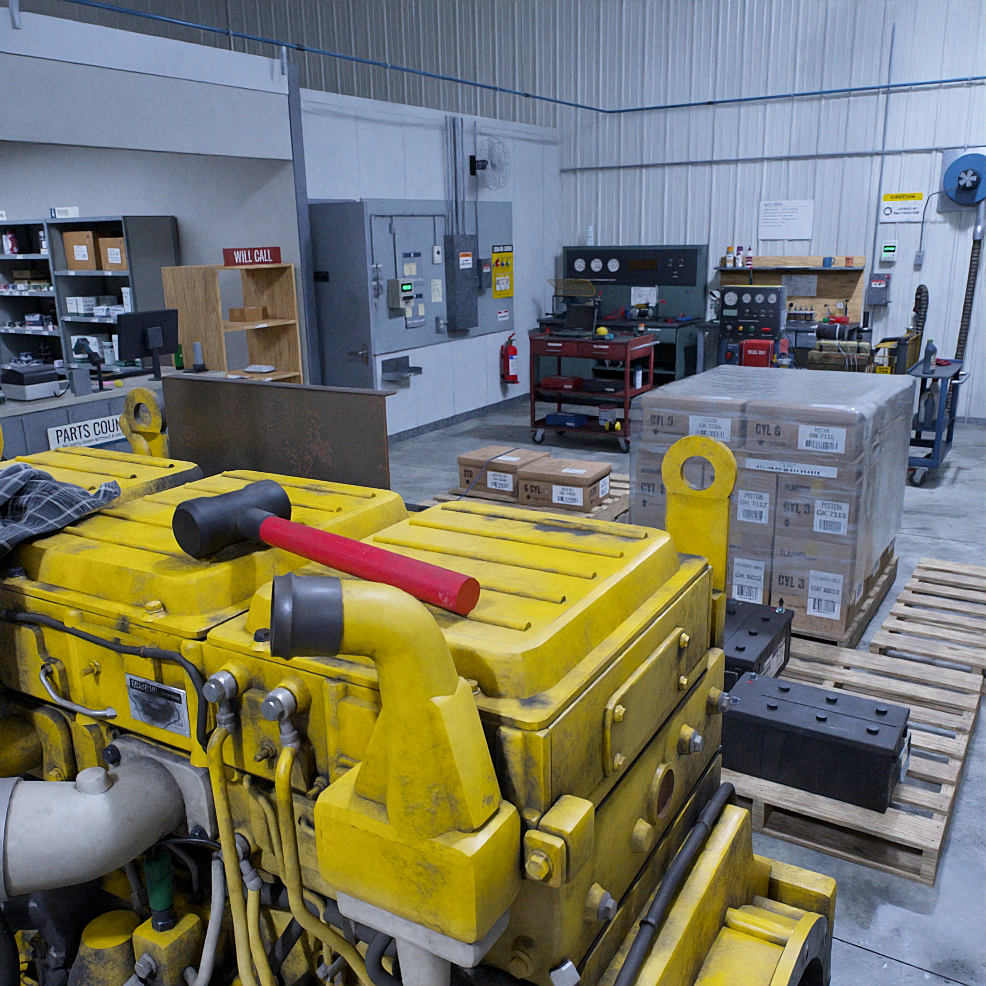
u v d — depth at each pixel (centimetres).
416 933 70.9
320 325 675.6
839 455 382.2
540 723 71.2
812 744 285.1
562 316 1008.6
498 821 68.5
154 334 558.0
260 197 644.3
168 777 95.6
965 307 828.4
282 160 623.4
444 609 81.6
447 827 66.8
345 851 71.1
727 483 111.6
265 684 85.0
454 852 65.6
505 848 68.4
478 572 91.4
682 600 96.8
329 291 662.8
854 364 693.2
